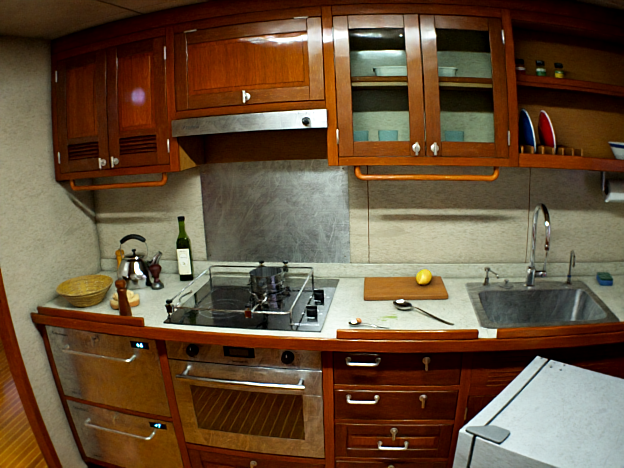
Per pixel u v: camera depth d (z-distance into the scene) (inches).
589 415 38.99
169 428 69.36
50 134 72.34
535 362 51.58
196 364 65.08
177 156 69.74
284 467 67.30
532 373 49.25
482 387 58.59
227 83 65.90
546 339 53.81
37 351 68.54
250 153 79.52
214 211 83.26
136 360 67.02
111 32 66.47
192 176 82.60
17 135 63.54
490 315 71.83
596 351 54.48
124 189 85.60
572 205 72.10
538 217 73.80
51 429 69.13
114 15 62.29
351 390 61.91
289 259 82.98
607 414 38.26
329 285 77.41
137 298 71.45
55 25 59.47
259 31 63.15
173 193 84.00
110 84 68.79
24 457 77.93
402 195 77.18
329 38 61.84
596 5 52.49
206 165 81.49
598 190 70.48
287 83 64.63
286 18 62.09
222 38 64.24
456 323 60.84
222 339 61.35
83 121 71.26
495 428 39.87
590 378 45.67
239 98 66.05
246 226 82.89
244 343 60.91
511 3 55.63
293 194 80.10
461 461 41.25
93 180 86.39
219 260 85.34
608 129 67.25
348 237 80.26
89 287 76.13
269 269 78.85
